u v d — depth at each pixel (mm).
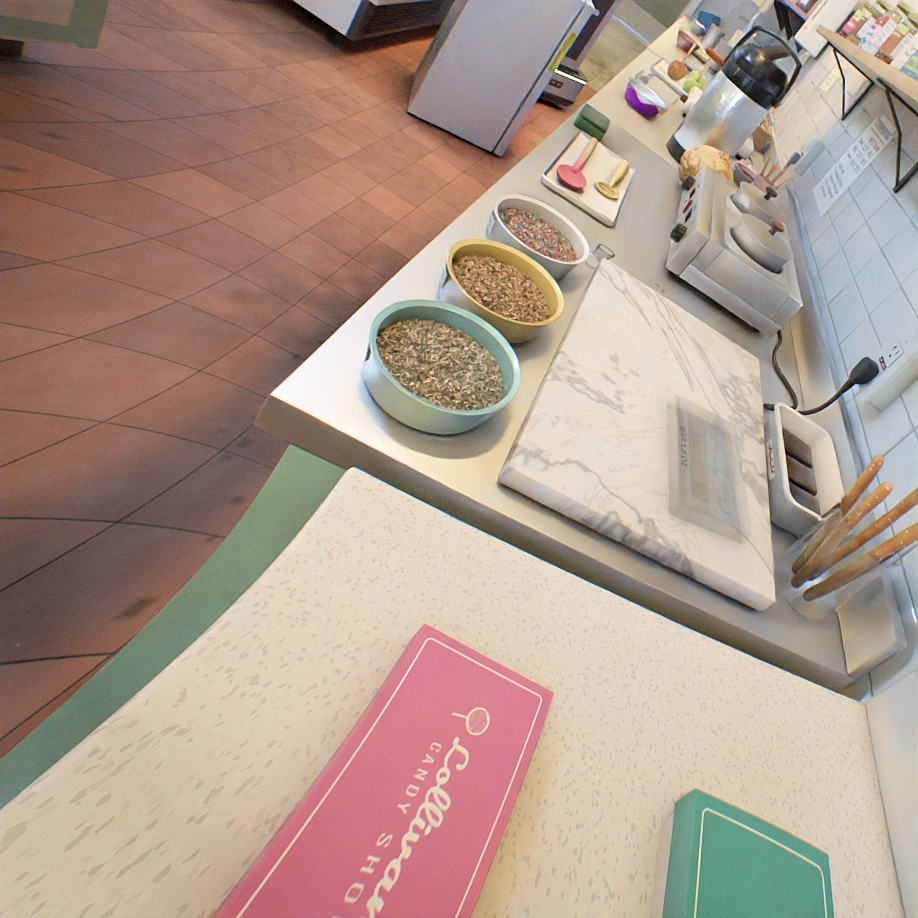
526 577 494
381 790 333
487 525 530
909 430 841
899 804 540
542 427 588
